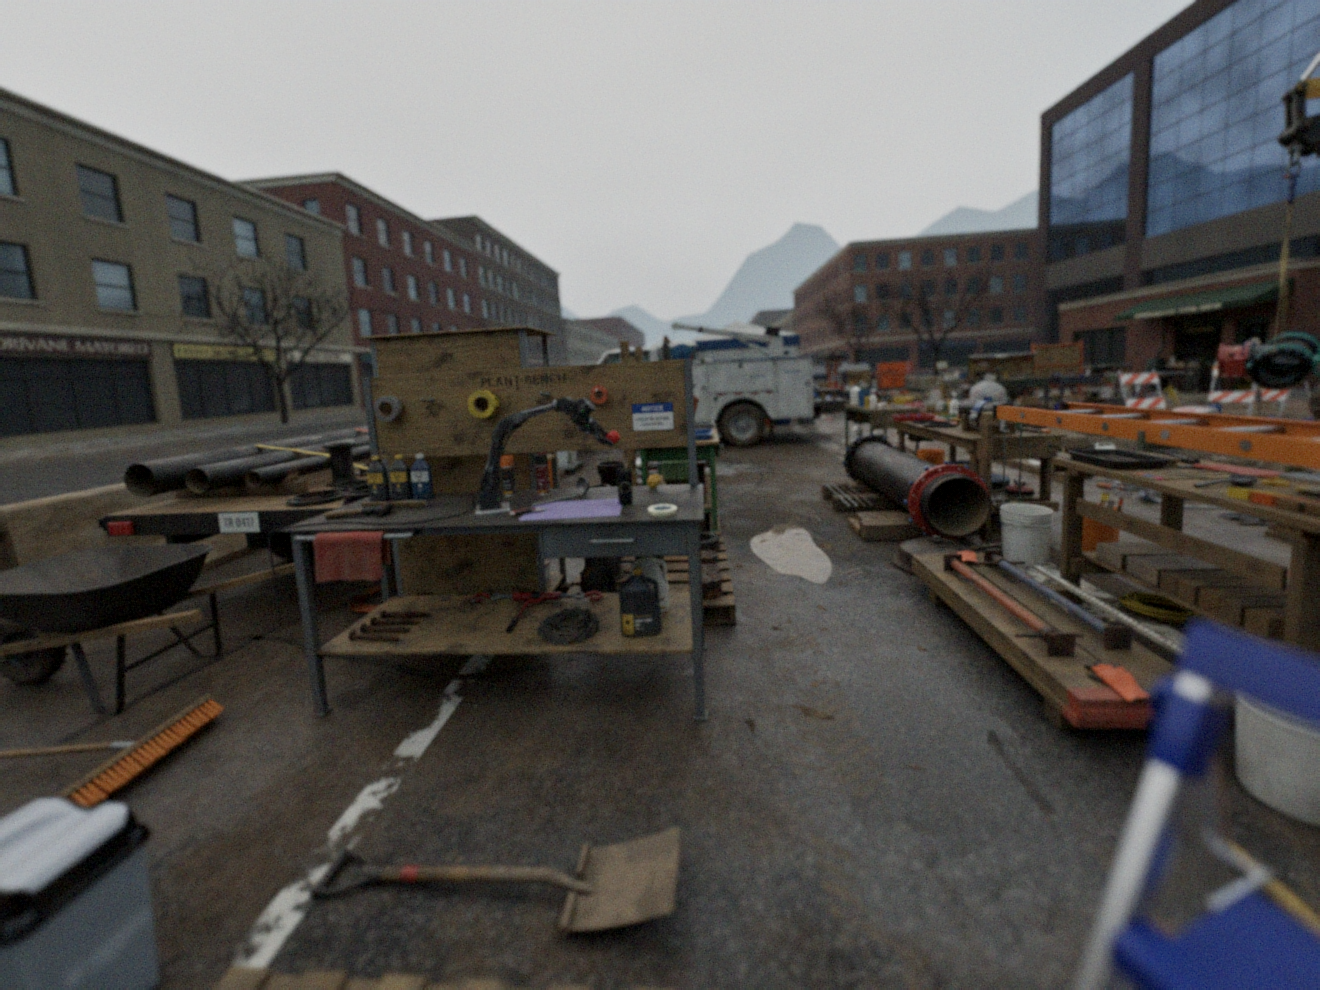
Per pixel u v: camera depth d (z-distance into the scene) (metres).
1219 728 0.676
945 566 3.022
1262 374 7.969
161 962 1.332
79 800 1.786
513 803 1.774
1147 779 0.682
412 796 1.829
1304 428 1.920
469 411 2.720
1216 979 0.595
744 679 2.414
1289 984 0.588
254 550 4.812
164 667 2.809
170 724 2.130
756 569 3.732
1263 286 13.970
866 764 1.861
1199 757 0.667
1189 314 16.464
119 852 1.205
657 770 1.887
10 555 3.313
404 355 2.914
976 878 1.433
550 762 1.956
